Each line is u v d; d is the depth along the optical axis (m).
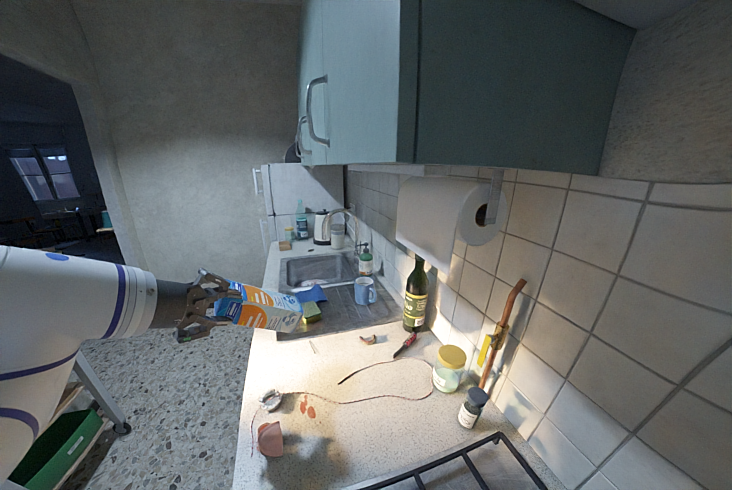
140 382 1.440
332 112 0.414
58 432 0.900
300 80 1.066
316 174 1.606
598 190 0.275
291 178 1.568
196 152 1.834
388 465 0.395
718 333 0.185
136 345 1.778
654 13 0.188
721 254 0.180
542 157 0.233
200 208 2.001
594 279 0.293
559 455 0.342
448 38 0.164
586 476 0.298
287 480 0.369
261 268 2.369
